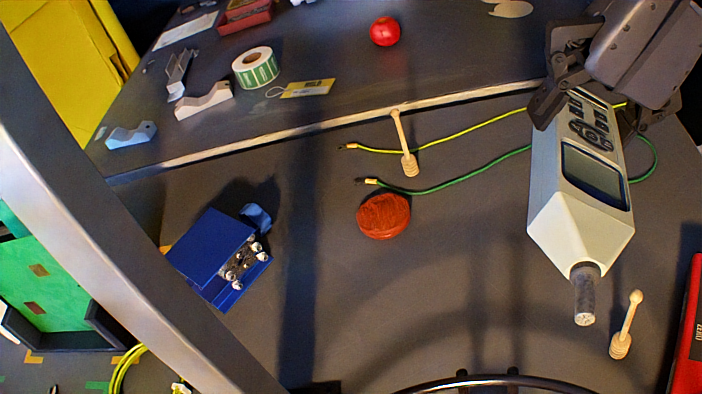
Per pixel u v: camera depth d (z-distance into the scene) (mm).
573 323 488
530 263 555
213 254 621
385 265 614
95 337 648
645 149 616
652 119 390
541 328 496
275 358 563
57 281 576
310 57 1043
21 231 662
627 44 318
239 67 998
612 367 439
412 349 525
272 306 618
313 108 898
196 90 1102
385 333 548
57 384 616
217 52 1223
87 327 656
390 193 675
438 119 778
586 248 289
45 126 217
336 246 657
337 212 699
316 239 675
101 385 596
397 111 635
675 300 461
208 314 349
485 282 556
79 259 253
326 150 802
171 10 4653
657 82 342
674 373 376
